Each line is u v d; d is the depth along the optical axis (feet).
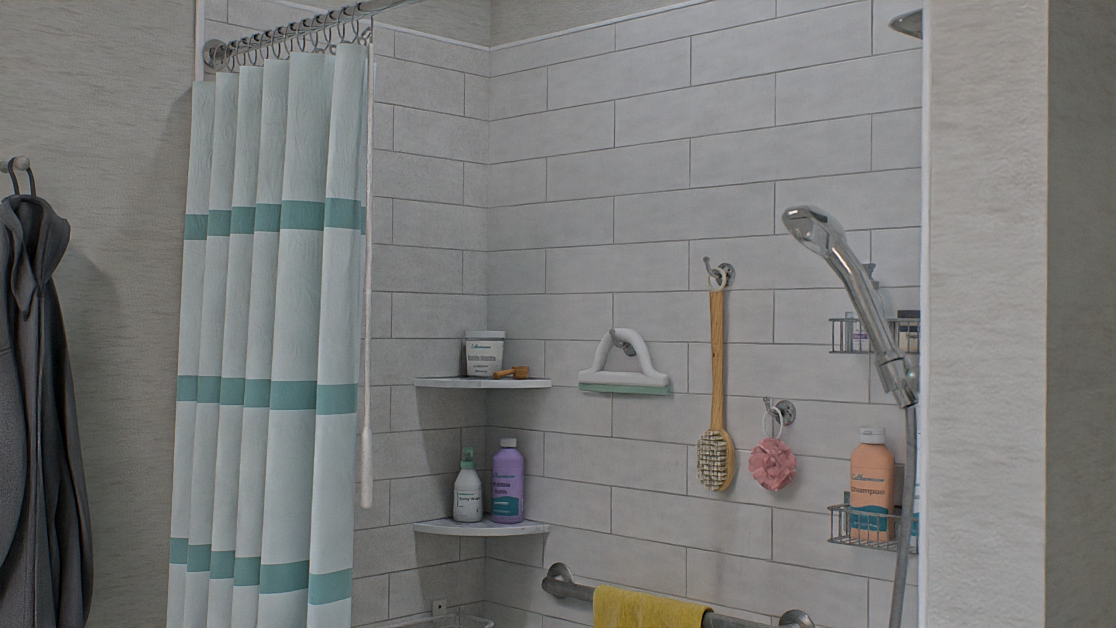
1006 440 3.897
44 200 6.637
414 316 8.819
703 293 7.856
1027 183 3.859
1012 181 3.893
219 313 7.149
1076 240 3.980
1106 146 4.162
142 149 7.365
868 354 7.008
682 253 7.981
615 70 8.417
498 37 9.316
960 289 4.013
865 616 7.003
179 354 7.395
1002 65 3.921
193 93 7.441
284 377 6.564
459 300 9.124
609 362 8.426
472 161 9.214
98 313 7.172
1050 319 3.835
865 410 7.018
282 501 6.543
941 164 4.066
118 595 7.262
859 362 7.049
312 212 6.660
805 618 7.263
